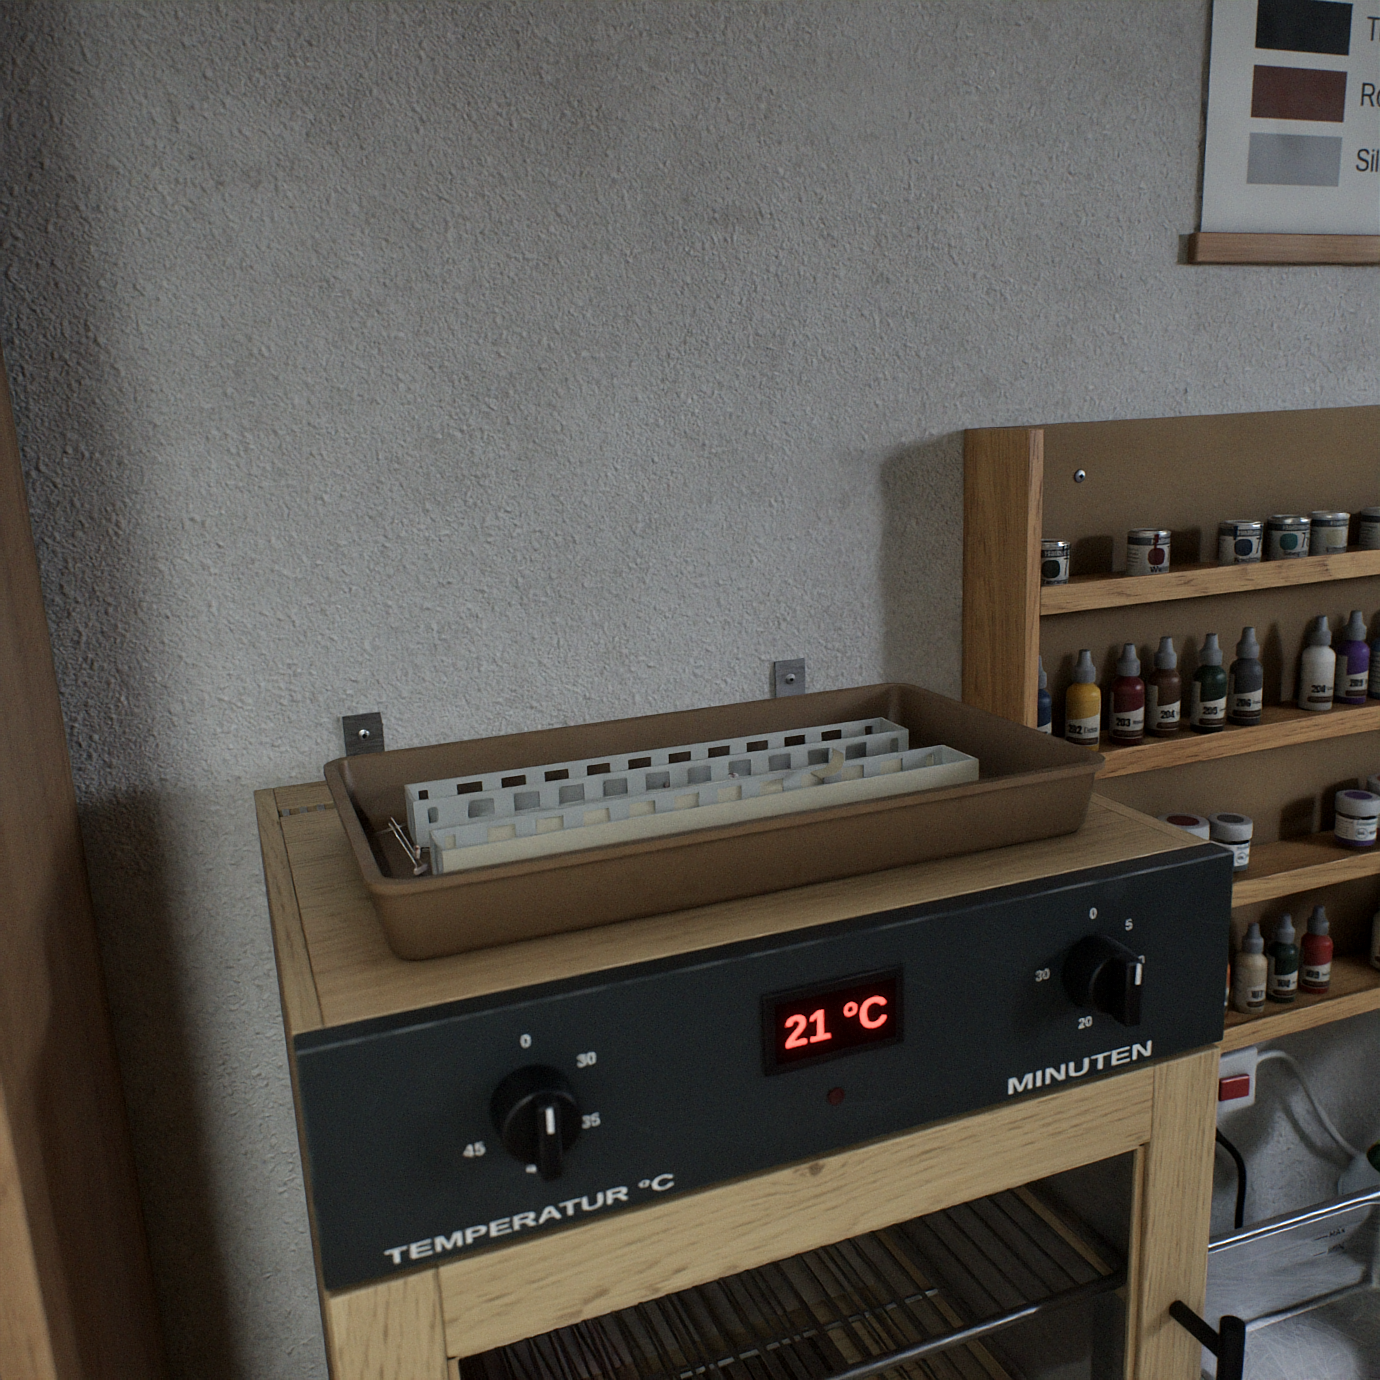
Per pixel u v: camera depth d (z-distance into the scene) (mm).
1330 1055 1187
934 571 919
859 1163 556
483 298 762
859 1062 544
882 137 836
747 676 880
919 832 591
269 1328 847
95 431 700
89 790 737
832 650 901
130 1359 648
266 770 772
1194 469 979
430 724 804
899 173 846
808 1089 537
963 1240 870
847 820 573
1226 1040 1016
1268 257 958
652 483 826
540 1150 461
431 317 754
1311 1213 919
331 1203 467
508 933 526
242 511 737
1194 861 593
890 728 749
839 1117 546
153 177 685
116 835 747
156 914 765
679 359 815
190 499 725
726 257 813
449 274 752
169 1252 810
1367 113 974
